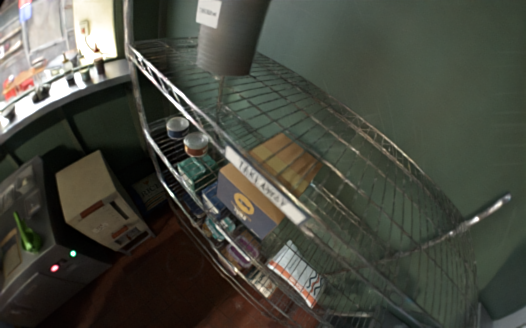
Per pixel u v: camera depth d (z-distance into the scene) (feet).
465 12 0.500
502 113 0.630
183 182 1.625
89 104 2.616
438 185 1.310
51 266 1.388
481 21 0.432
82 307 2.241
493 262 0.938
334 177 2.133
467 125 0.924
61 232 1.741
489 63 0.563
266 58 1.897
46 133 1.924
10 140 1.040
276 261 2.426
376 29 1.079
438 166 1.249
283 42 1.663
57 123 2.098
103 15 2.093
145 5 2.099
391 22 0.970
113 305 2.783
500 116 0.655
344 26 1.225
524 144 0.506
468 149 0.985
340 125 1.756
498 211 0.858
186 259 4.424
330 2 1.163
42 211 1.486
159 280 3.772
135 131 4.207
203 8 0.783
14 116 0.839
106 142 3.569
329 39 1.372
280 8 1.457
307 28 1.431
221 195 1.546
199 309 3.682
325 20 1.290
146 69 3.166
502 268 0.814
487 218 0.975
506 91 0.530
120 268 3.487
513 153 0.630
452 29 0.668
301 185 1.490
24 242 0.926
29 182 1.465
